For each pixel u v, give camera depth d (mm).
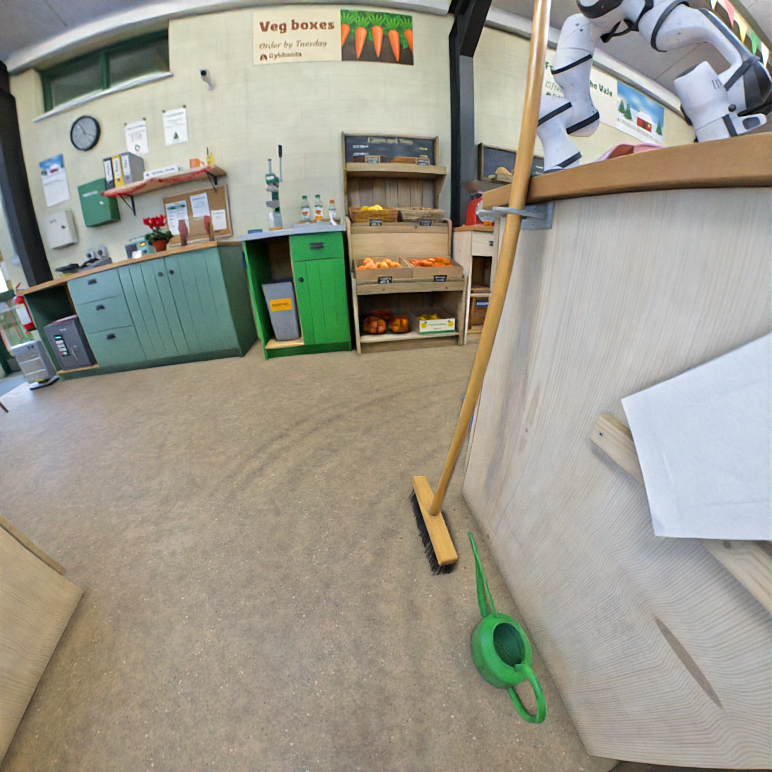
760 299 115
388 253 1905
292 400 1369
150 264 1460
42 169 1148
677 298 186
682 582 168
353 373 1641
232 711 287
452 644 430
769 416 104
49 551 473
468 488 762
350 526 724
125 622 386
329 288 1711
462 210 1971
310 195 1890
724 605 122
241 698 313
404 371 1649
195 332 1751
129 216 1594
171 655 354
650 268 208
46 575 333
